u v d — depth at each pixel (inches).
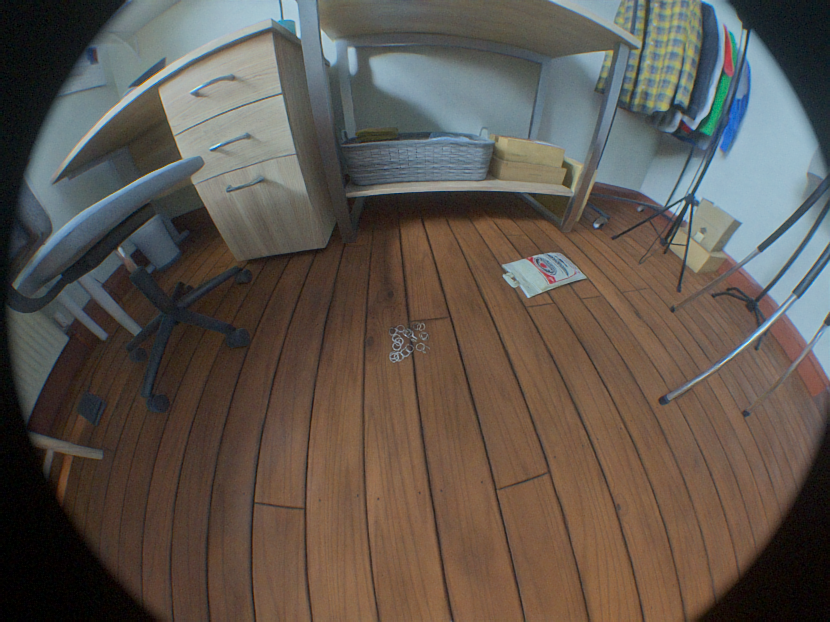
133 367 14.33
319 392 16.02
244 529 7.81
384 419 14.83
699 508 6.00
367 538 9.02
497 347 19.31
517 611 5.19
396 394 16.27
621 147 42.14
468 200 44.80
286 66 13.74
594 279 26.54
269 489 10.28
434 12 15.93
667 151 38.08
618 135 39.64
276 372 16.97
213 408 13.67
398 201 44.00
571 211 32.41
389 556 8.29
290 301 23.24
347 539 8.82
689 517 5.93
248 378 16.22
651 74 17.65
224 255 31.25
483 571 7.48
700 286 26.40
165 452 9.65
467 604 5.95
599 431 13.16
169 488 7.74
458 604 5.99
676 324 20.27
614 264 29.51
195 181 17.47
